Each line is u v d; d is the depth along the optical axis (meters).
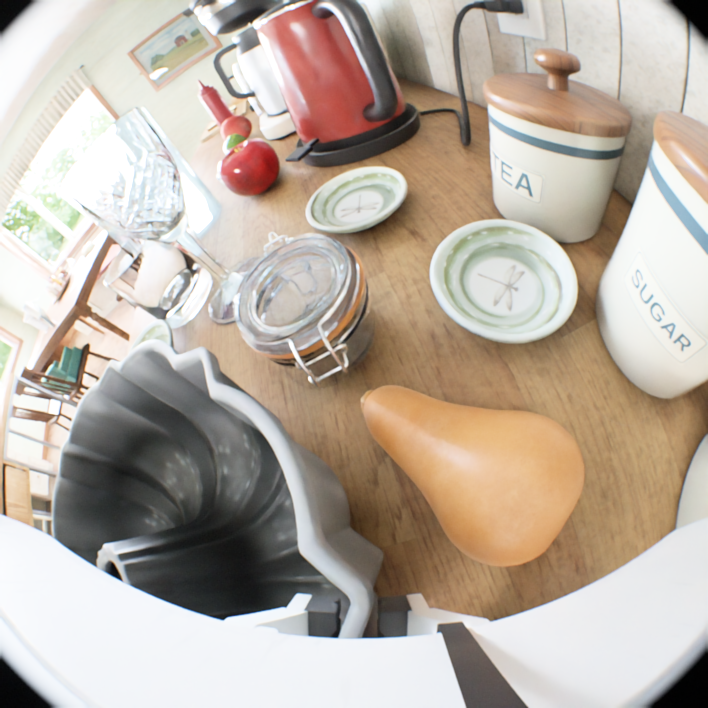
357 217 0.243
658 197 0.059
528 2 0.088
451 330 0.178
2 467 0.480
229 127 0.479
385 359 0.185
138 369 0.135
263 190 0.337
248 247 0.297
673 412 0.097
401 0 0.227
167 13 0.788
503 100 0.111
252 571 0.125
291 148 0.401
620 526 0.088
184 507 0.175
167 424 0.180
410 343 0.184
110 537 0.146
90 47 0.662
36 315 1.070
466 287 0.177
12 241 1.577
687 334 0.064
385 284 0.211
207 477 0.185
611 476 0.104
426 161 0.266
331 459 0.168
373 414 0.141
